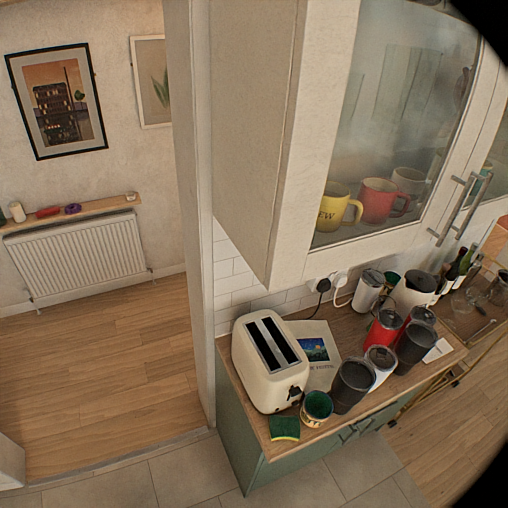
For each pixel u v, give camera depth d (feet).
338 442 4.276
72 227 6.495
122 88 5.450
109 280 7.770
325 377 3.202
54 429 5.408
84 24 4.581
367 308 3.821
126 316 7.609
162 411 5.766
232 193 1.953
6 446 4.467
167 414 5.721
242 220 1.899
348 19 0.974
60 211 6.235
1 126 5.036
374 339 3.207
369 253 1.953
